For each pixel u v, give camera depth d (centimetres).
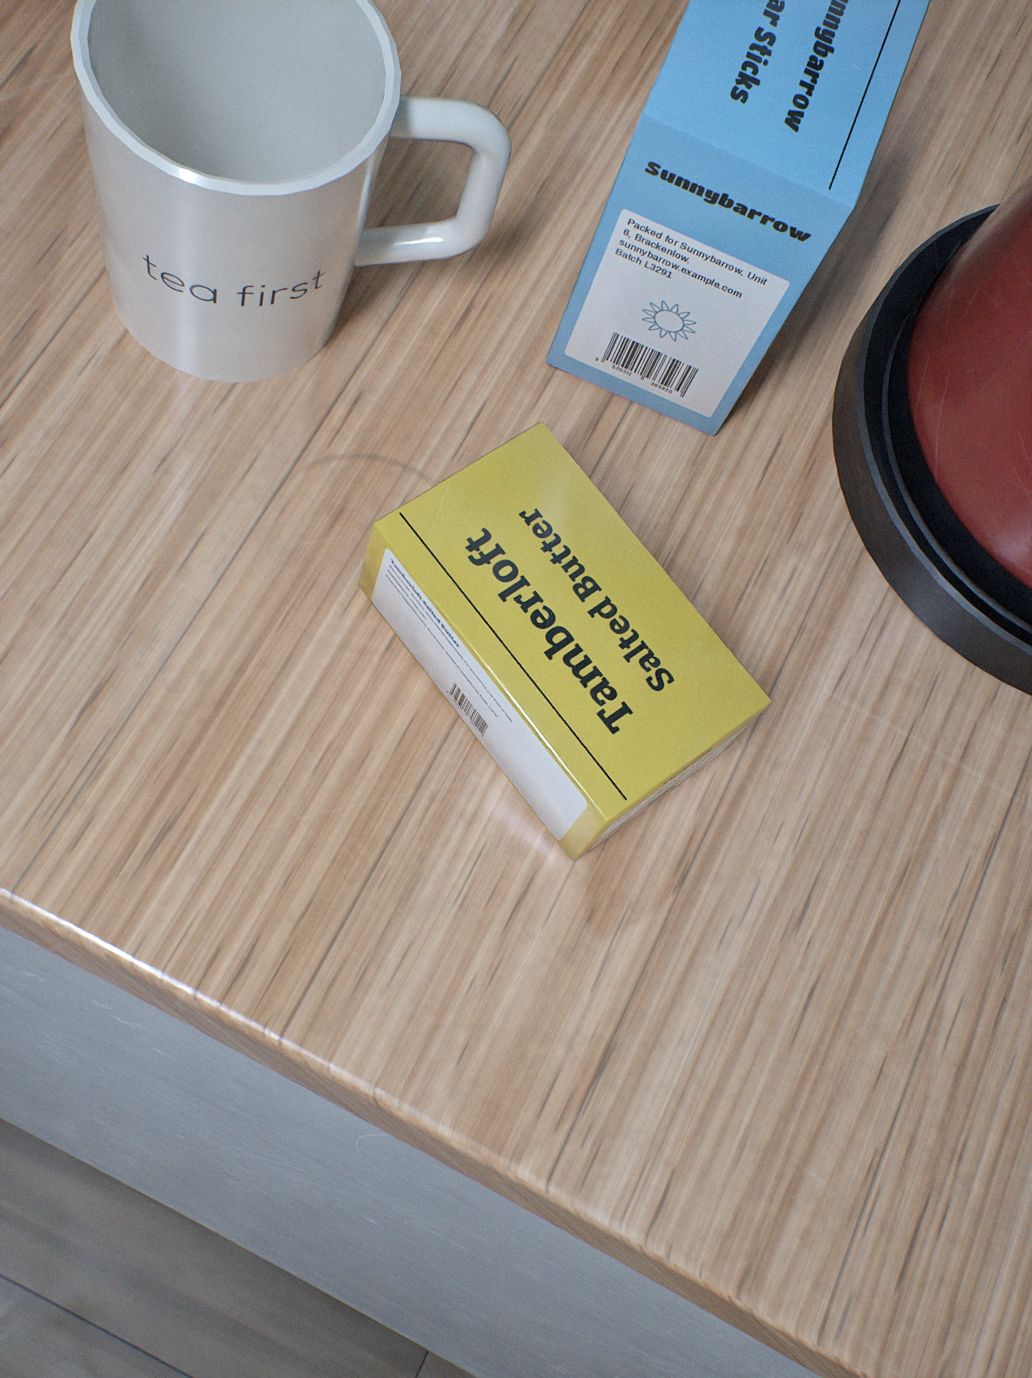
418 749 47.6
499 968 45.8
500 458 47.0
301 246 44.8
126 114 47.7
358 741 47.4
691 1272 43.9
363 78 46.1
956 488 49.8
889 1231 45.3
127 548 48.1
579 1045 45.4
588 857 47.5
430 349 52.6
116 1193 126.4
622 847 47.8
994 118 60.8
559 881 47.0
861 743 50.6
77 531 48.0
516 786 47.5
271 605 48.4
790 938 47.8
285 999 44.3
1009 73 61.7
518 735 45.3
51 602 47.1
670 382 51.8
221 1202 102.8
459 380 52.4
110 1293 123.9
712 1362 66.8
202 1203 108.6
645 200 45.4
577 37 58.4
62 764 45.4
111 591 47.5
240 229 43.3
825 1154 45.7
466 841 46.9
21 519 47.8
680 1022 46.2
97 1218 125.5
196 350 49.2
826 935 48.0
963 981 48.4
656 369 51.5
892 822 49.8
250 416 50.5
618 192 45.5
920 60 61.1
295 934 45.0
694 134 42.9
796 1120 45.9
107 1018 64.8
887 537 51.7
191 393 50.4
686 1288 45.3
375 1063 44.2
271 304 46.9
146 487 49.0
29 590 47.1
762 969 47.3
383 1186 68.7
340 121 48.3
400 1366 126.0
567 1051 45.3
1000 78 61.5
